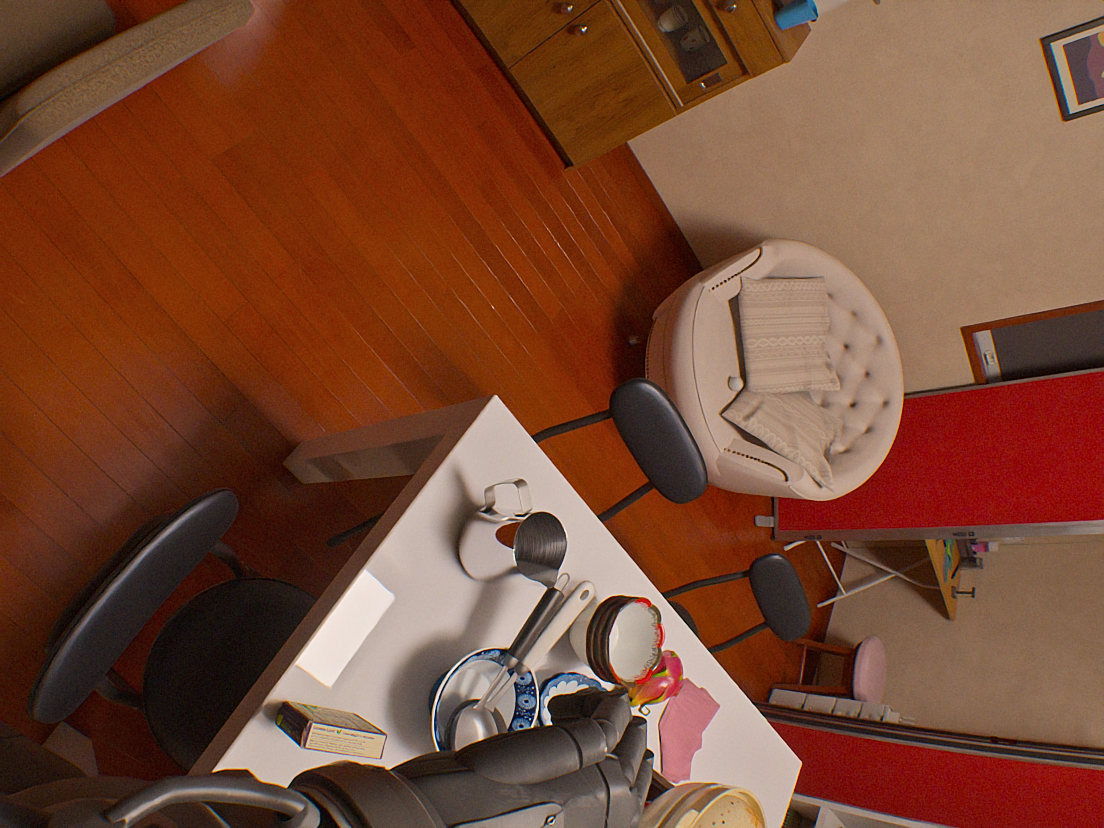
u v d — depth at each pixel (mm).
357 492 1374
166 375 1111
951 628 2536
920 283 2027
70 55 950
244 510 1190
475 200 1729
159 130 1131
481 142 1773
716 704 966
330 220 1402
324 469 1136
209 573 1122
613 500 1979
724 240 2331
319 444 1169
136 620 523
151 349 1095
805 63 1707
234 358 1212
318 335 1353
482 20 1715
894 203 1879
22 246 937
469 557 694
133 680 989
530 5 1614
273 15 1332
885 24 1506
